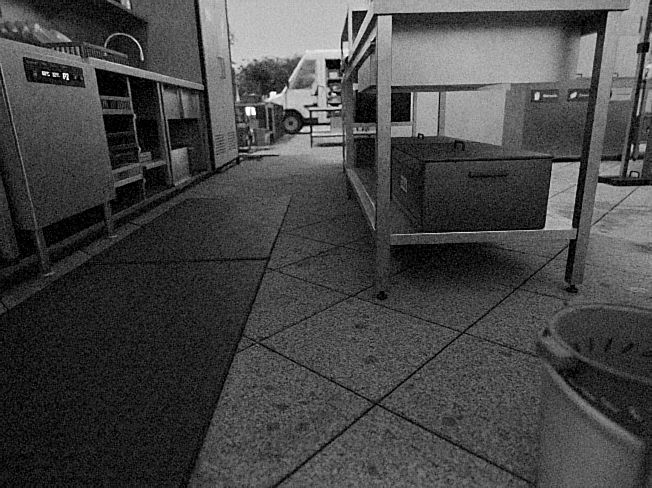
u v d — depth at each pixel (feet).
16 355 3.650
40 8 9.435
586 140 4.234
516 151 4.699
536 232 4.430
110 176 7.133
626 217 7.744
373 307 4.434
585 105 15.170
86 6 10.654
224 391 3.137
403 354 3.556
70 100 6.049
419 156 4.438
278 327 4.074
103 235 7.450
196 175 13.019
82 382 3.249
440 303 4.478
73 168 6.077
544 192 4.332
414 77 4.395
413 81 4.406
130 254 6.331
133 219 8.668
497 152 4.642
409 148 5.455
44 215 5.412
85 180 6.377
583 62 21.196
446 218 4.387
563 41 4.325
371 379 3.232
